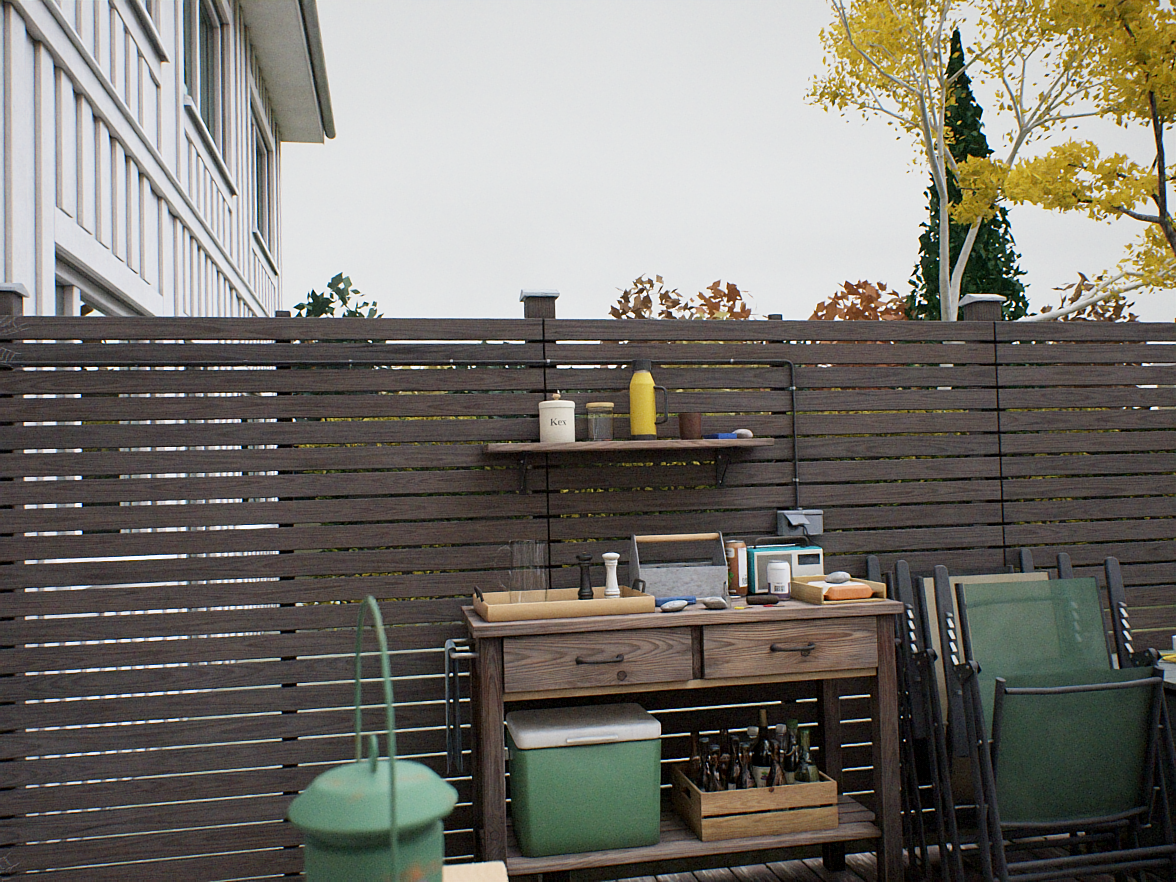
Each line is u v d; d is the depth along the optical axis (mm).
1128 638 2859
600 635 2588
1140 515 3457
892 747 2743
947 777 2777
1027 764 2672
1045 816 2715
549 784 2611
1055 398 3410
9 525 2750
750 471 3182
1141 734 2739
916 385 3310
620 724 2672
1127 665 2858
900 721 3053
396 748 2929
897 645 3053
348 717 2906
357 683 671
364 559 2934
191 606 2835
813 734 3185
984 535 3335
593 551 3070
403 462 2968
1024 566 3303
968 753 2714
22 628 2745
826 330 3255
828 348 3254
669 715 3095
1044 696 2651
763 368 3206
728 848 2653
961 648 2998
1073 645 2850
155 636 2812
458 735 2657
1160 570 3463
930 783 3052
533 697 2564
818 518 3170
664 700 3094
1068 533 3398
